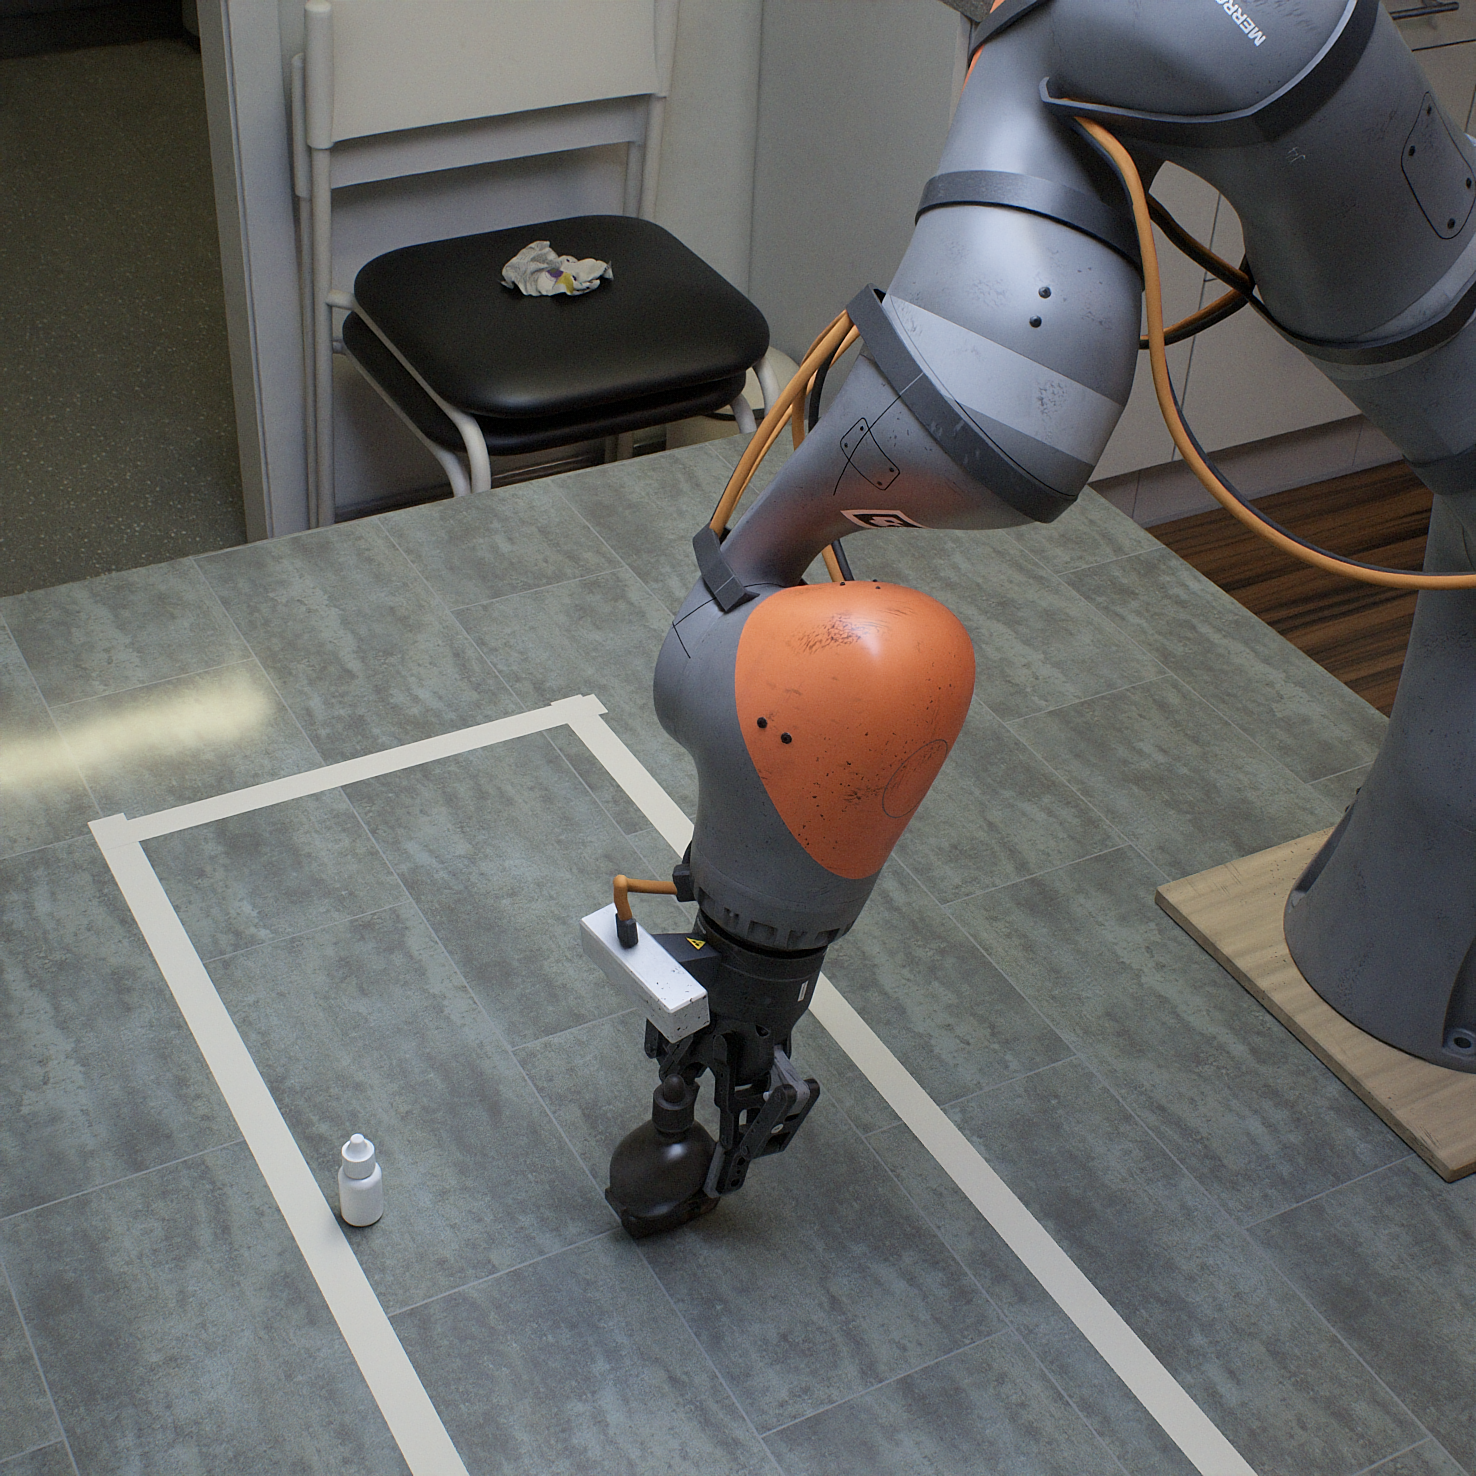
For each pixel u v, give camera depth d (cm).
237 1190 133.7
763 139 314.8
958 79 271.1
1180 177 297.2
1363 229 111.8
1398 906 144.0
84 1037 143.5
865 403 112.9
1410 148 109.8
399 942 152.2
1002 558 196.2
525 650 181.4
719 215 320.8
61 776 165.4
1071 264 110.2
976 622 187.7
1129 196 109.6
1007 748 173.3
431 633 182.8
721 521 120.7
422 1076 142.0
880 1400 123.4
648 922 155.0
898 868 160.9
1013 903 158.3
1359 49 104.2
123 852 158.6
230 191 286.0
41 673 175.9
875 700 111.9
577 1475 118.7
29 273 395.8
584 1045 144.9
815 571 193.1
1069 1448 121.4
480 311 262.6
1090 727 176.1
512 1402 122.2
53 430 350.5
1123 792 169.4
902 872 160.5
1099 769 171.6
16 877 156.0
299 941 151.8
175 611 183.9
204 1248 130.0
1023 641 185.6
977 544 198.0
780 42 304.0
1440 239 114.6
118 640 180.1
